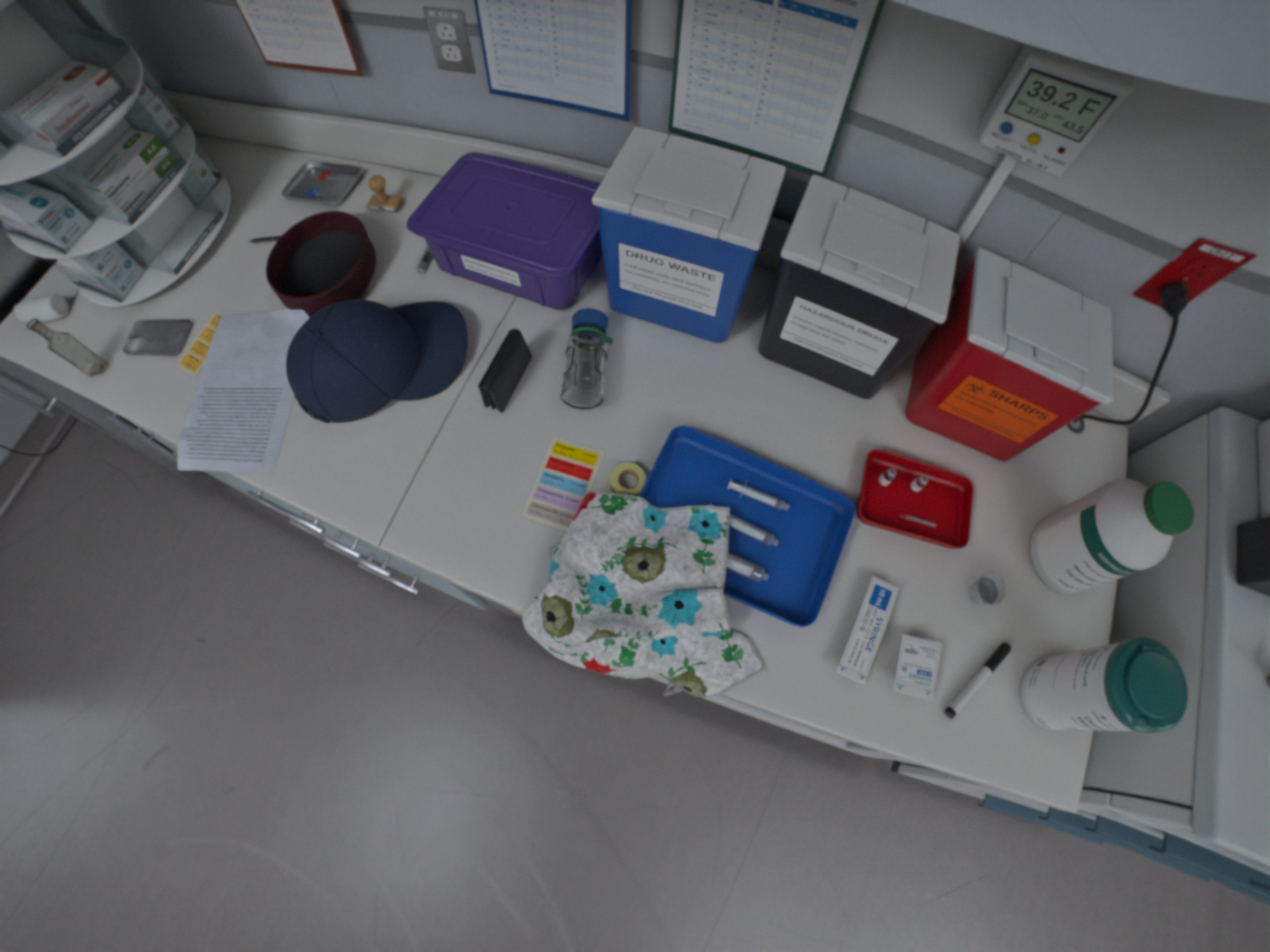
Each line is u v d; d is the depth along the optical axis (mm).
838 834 1501
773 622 801
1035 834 1471
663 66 730
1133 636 798
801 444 883
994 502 853
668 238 746
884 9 548
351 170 1076
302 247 1008
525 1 678
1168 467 838
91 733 1563
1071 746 731
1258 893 695
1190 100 502
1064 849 1453
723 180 727
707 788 1553
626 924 1430
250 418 903
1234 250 598
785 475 849
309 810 1517
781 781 1555
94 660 1639
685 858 1490
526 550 834
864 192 797
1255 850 562
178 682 1625
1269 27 244
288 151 1118
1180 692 560
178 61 1003
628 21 664
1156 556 635
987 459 876
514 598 813
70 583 1722
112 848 1455
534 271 849
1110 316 677
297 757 1566
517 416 899
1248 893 800
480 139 967
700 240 728
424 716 1615
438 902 1444
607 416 898
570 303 951
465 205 887
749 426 893
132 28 965
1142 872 1424
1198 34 252
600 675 1655
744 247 713
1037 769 723
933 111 633
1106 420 817
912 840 1486
